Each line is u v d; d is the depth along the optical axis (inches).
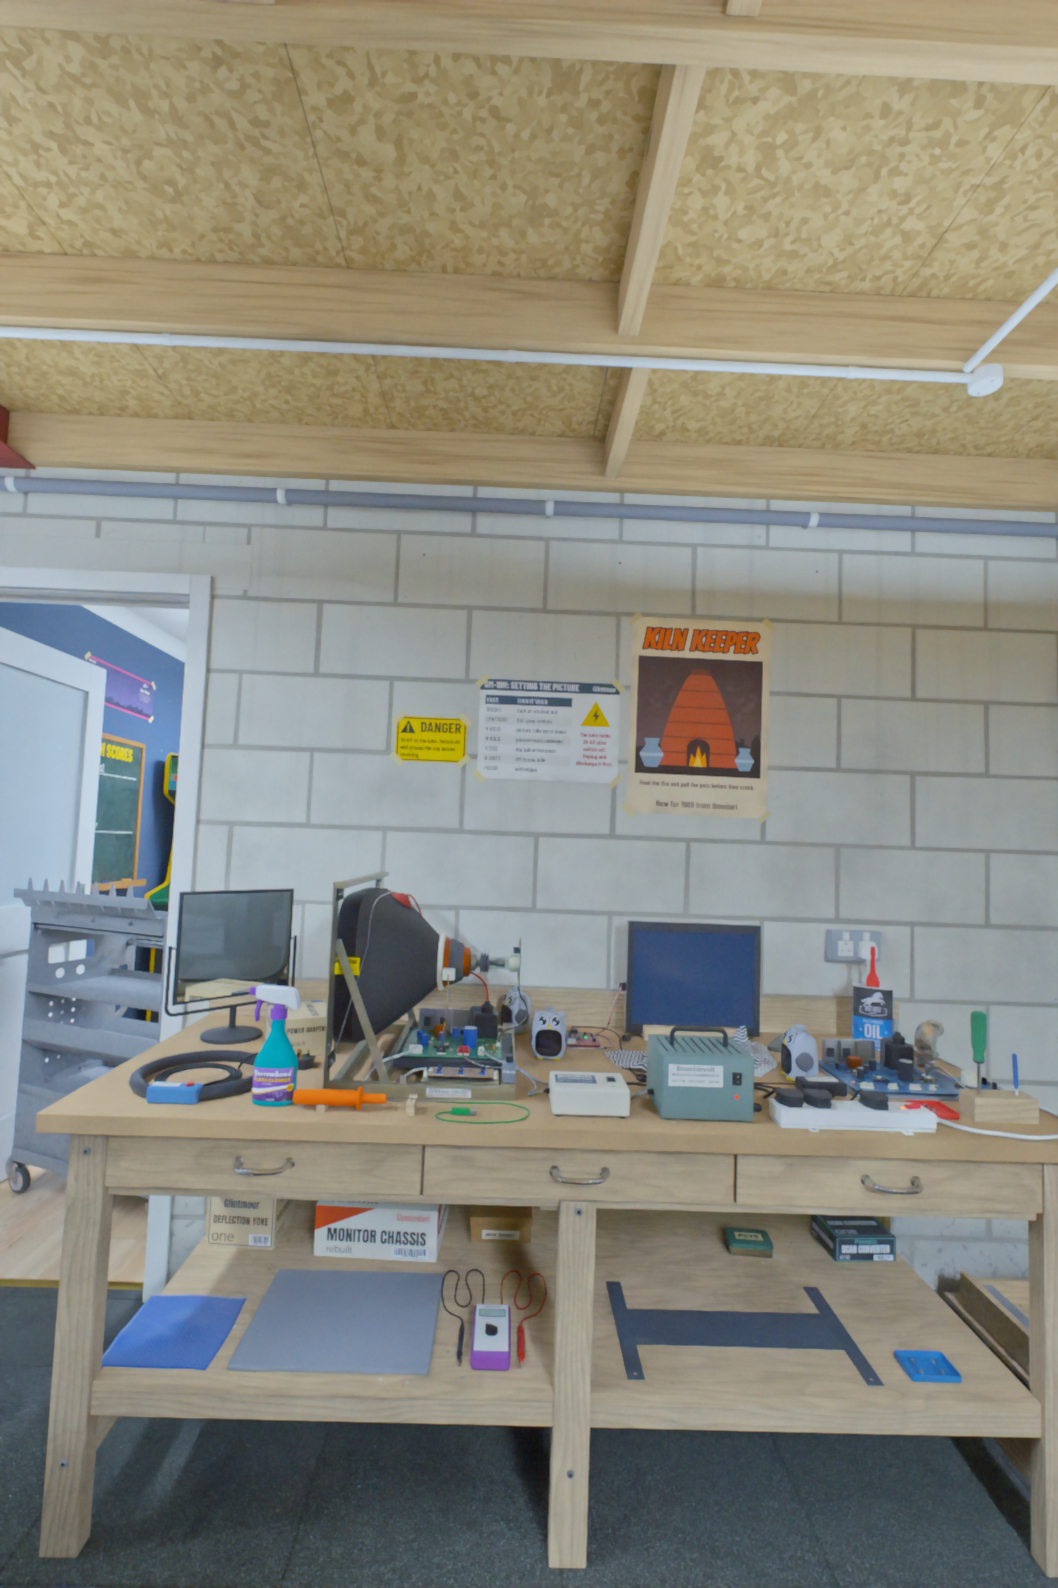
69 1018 106.79
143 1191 52.34
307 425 82.36
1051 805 83.02
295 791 81.51
